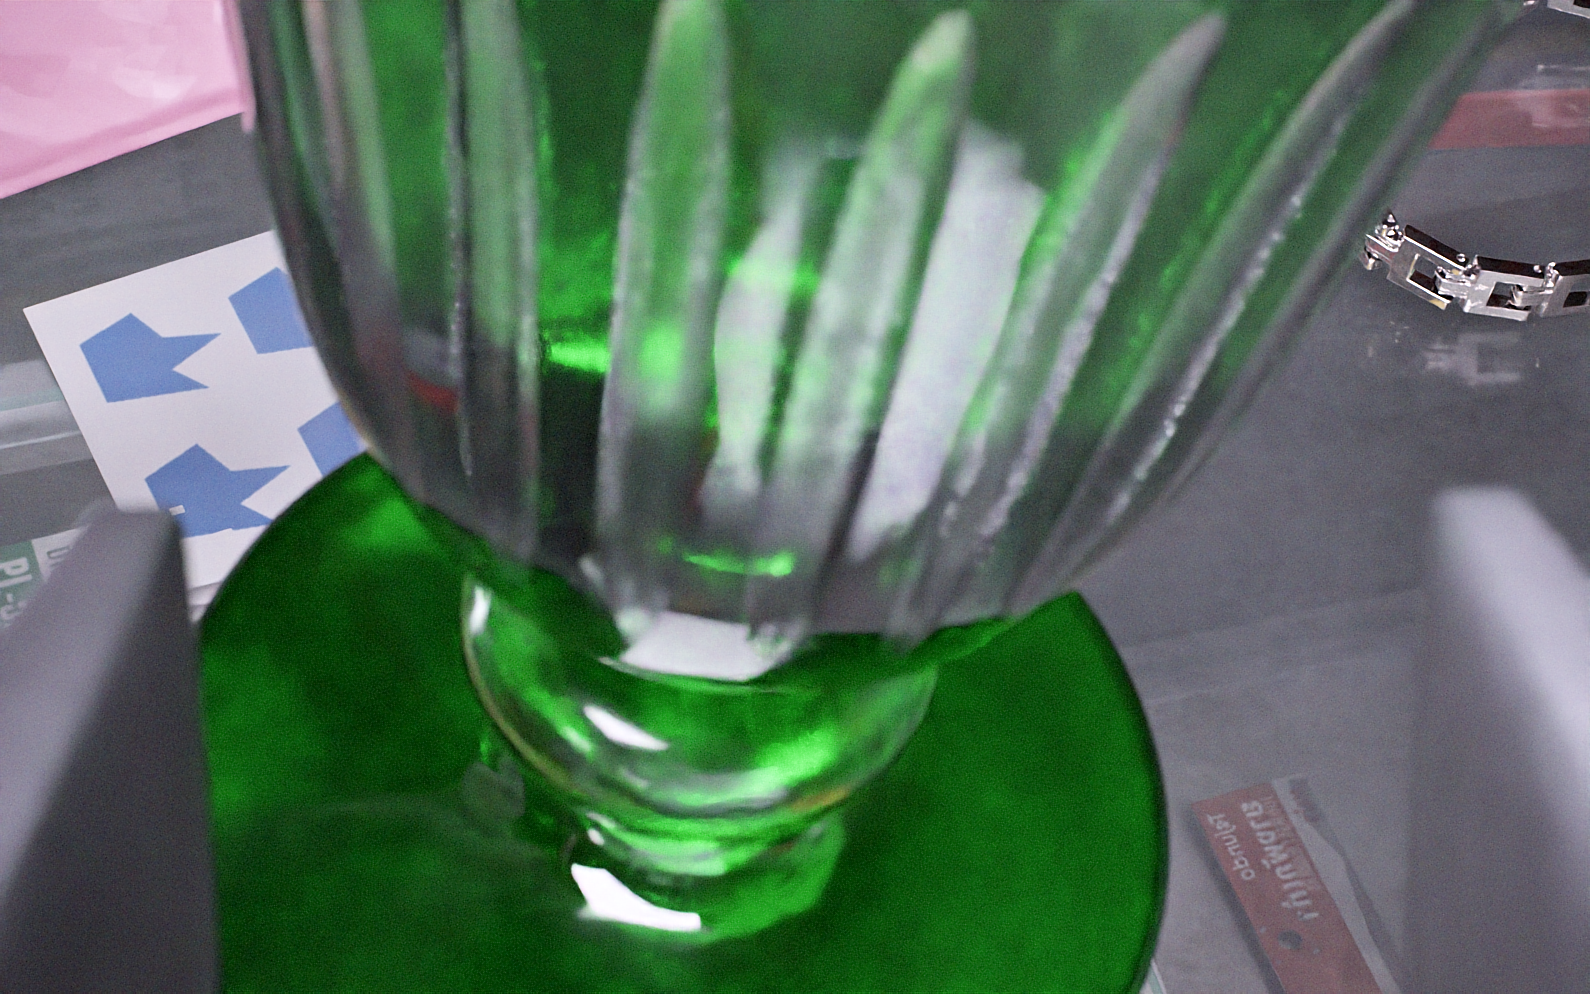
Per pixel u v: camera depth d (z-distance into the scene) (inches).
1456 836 5.84
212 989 6.32
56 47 24.67
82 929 5.16
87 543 5.95
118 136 24.17
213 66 24.60
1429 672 6.09
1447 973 5.92
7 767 5.14
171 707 5.93
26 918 4.85
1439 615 6.00
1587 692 5.33
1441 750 5.98
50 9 24.90
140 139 24.16
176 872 5.96
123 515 6.07
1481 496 6.09
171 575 5.99
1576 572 5.77
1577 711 5.27
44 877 4.97
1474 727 5.68
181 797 6.02
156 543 5.97
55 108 24.32
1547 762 5.20
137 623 5.72
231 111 24.34
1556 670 5.41
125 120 24.27
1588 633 5.54
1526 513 6.01
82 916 5.17
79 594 5.75
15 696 5.37
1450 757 5.89
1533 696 5.35
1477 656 5.67
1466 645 5.76
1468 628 5.76
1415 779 6.24
